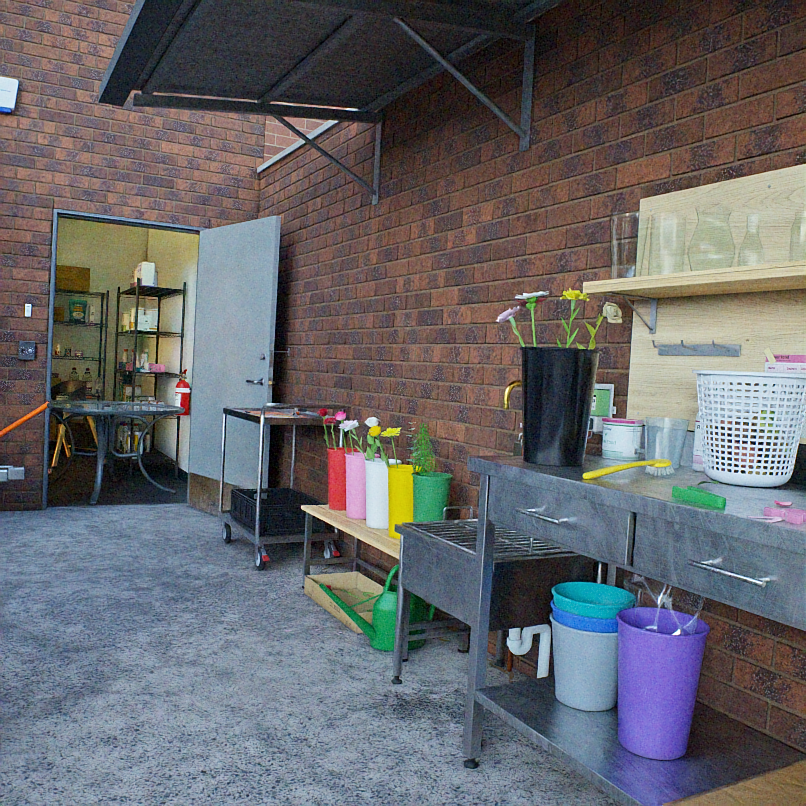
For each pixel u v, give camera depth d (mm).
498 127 3219
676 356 2317
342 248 4584
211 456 5662
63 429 7441
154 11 2586
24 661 2780
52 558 4202
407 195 3890
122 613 3380
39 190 5304
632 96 2533
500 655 3013
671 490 1723
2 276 5232
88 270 8460
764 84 2088
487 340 3235
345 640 3219
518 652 2719
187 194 5784
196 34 3008
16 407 5328
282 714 2497
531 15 2901
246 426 5306
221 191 5904
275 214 5678
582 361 2050
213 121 5840
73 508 5573
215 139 5862
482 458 2170
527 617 2404
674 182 2369
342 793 2046
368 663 2980
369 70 3550
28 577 3820
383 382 4067
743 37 2160
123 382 7814
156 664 2840
